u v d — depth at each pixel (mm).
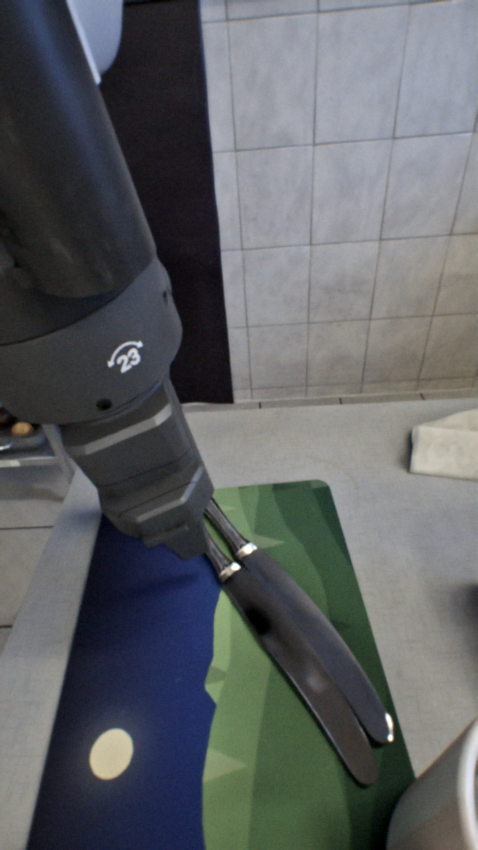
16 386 163
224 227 1302
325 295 1436
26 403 171
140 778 220
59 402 169
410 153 1182
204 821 206
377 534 326
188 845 200
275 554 314
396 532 326
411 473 370
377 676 249
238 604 282
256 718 237
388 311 1470
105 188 108
